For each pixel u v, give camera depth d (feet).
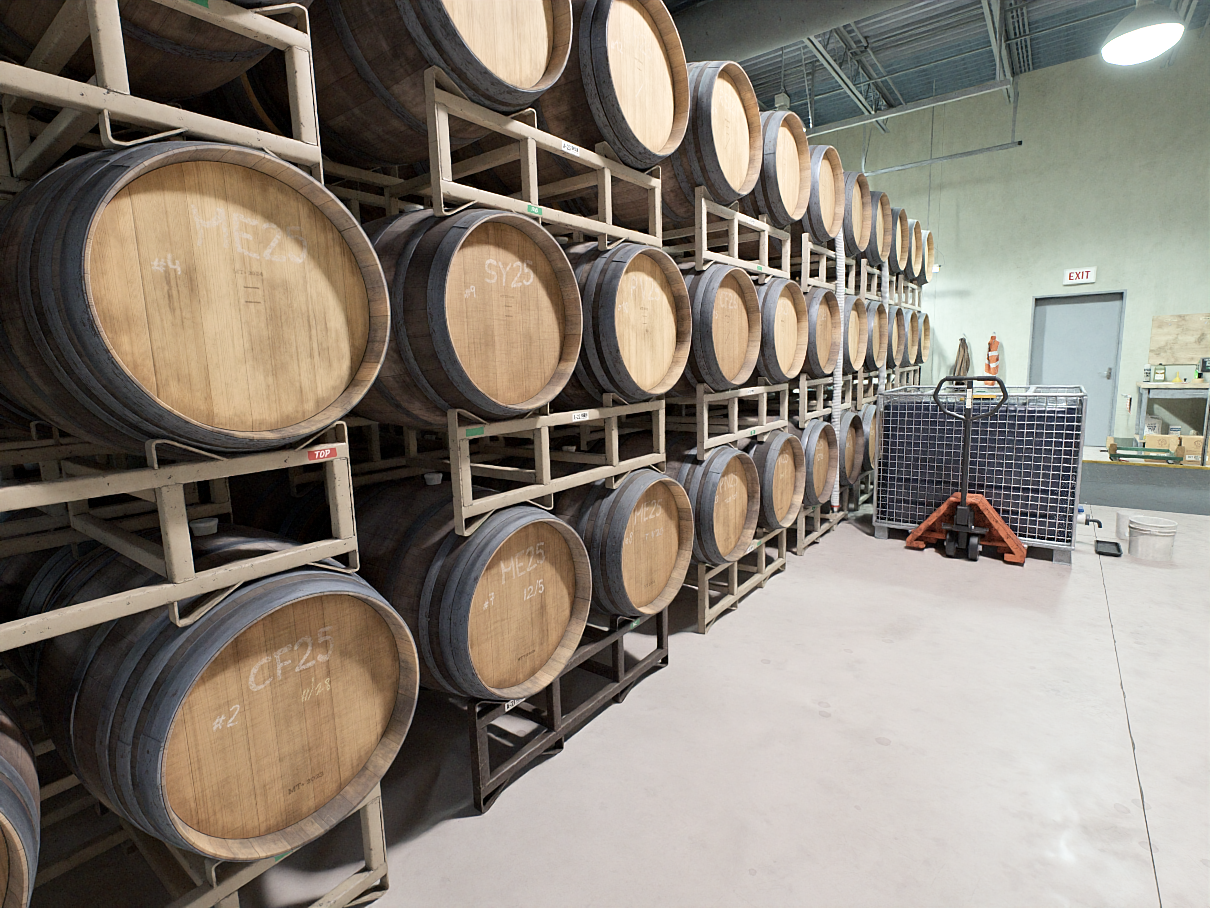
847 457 15.790
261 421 4.092
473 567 5.565
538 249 6.133
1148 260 24.983
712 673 8.751
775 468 11.737
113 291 3.412
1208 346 24.213
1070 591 11.261
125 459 8.212
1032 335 27.983
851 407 17.292
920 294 23.039
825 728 7.380
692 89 8.527
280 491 7.994
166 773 3.780
